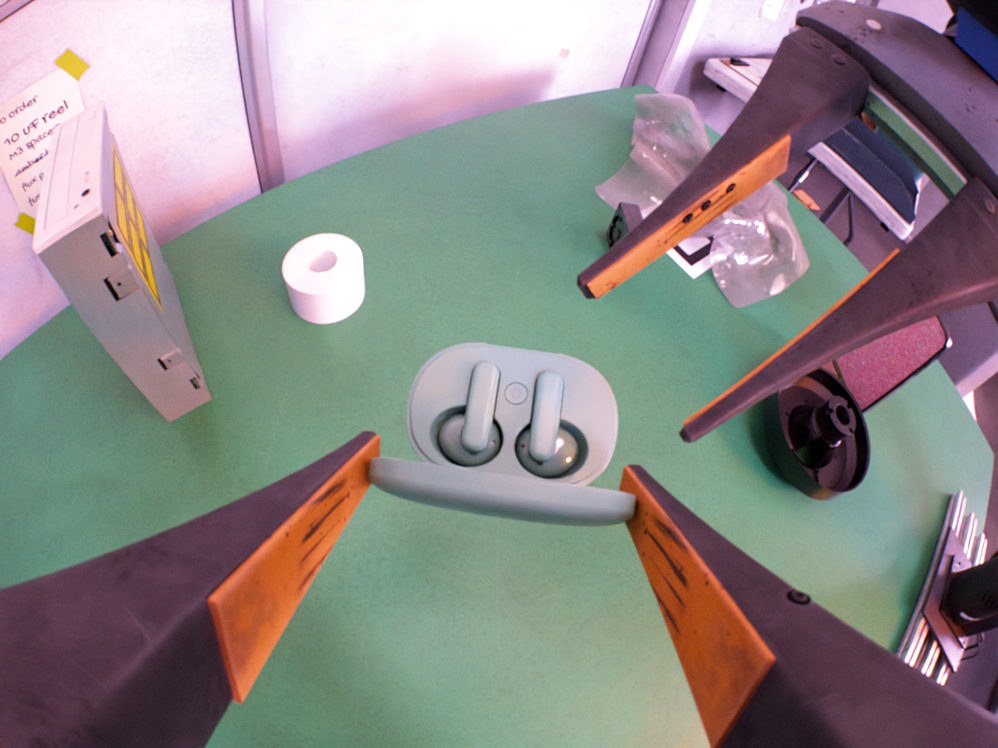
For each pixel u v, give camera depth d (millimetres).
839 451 366
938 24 1078
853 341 91
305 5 393
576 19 671
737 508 344
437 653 267
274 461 311
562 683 267
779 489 358
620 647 283
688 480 351
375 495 312
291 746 218
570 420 135
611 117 607
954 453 422
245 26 338
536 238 451
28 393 288
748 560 65
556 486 88
